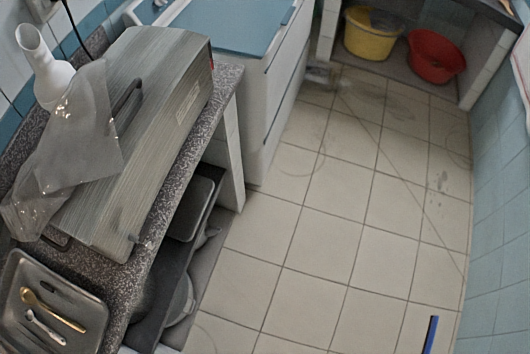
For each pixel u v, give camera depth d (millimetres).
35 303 477
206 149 1029
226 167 1095
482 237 1312
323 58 1933
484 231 1309
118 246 471
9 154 573
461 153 1665
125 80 497
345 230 1456
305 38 1429
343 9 1980
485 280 1153
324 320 1271
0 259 492
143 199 520
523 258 915
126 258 507
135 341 832
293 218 1480
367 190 1549
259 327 1257
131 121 462
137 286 529
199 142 662
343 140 1677
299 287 1338
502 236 1128
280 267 1377
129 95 443
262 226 1462
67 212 388
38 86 478
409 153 1651
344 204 1515
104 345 470
